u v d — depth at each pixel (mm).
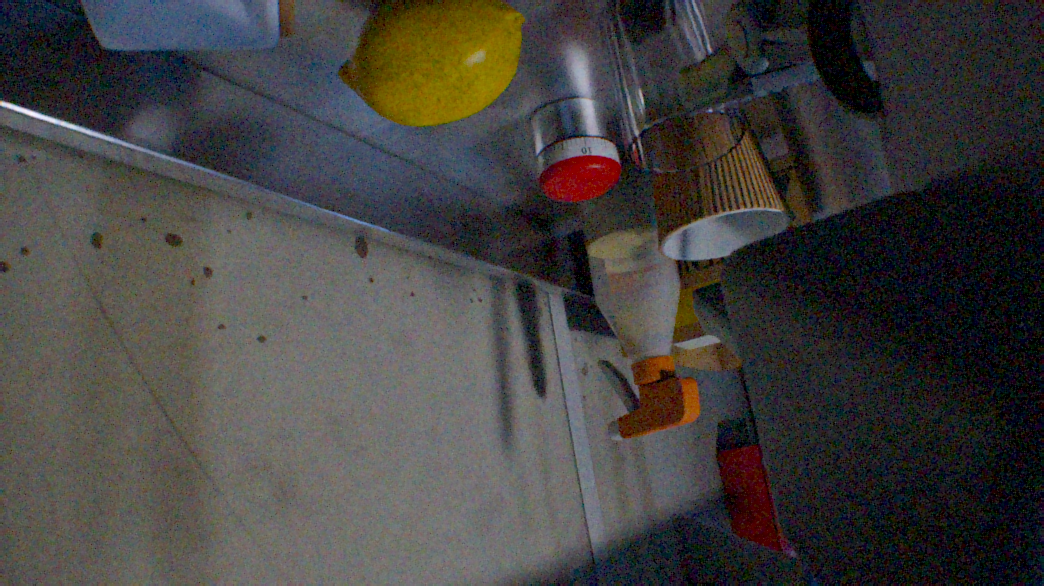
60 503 204
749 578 753
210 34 234
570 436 620
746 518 990
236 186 318
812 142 411
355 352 396
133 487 238
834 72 62
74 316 232
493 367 535
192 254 301
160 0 220
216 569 263
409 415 426
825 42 62
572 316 698
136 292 266
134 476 240
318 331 372
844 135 392
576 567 558
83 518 211
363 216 405
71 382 224
